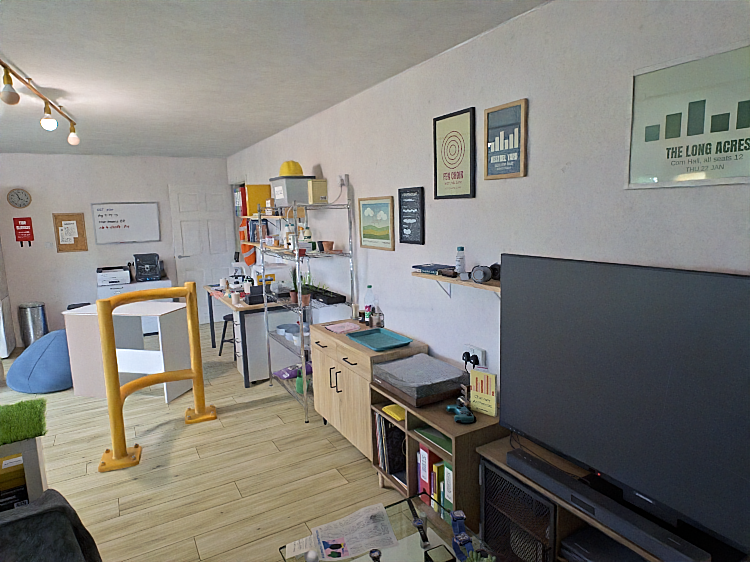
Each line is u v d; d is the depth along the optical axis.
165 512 2.545
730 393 1.267
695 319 1.325
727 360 1.265
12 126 4.078
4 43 2.158
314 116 4.021
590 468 1.677
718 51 1.390
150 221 6.520
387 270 3.219
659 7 1.538
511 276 1.918
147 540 2.330
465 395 2.272
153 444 3.304
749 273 1.396
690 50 1.472
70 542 1.566
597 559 1.603
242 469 2.945
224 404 3.955
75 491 2.767
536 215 2.062
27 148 5.368
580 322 1.655
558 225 1.967
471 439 2.040
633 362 1.498
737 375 1.248
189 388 4.312
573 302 1.671
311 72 2.769
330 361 3.166
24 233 5.820
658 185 1.578
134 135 4.735
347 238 3.705
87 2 1.774
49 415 3.849
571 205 1.903
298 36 2.190
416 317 2.966
